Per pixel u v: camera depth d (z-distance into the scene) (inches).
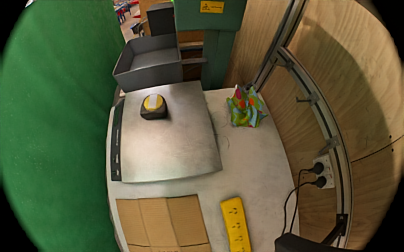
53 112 7.86
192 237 9.72
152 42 22.10
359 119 4.84
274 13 12.57
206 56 23.24
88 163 13.77
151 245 8.61
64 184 7.30
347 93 6.15
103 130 20.04
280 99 18.60
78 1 5.71
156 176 10.46
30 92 3.49
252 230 10.20
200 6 9.69
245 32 23.00
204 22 11.76
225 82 43.93
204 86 30.96
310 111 12.48
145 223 10.10
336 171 5.53
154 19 11.36
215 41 16.21
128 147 11.52
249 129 16.58
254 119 16.43
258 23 17.56
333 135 6.31
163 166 10.95
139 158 11.11
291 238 3.19
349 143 6.24
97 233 8.34
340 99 7.31
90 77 16.15
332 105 8.64
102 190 14.97
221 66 20.29
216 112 17.58
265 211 11.37
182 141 12.18
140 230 9.51
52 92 7.37
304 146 14.07
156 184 12.83
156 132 12.47
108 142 14.66
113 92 25.72
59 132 8.67
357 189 3.52
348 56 4.58
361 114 4.52
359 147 4.70
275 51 11.84
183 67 40.21
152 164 10.95
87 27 11.57
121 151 11.25
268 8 13.11
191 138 12.37
